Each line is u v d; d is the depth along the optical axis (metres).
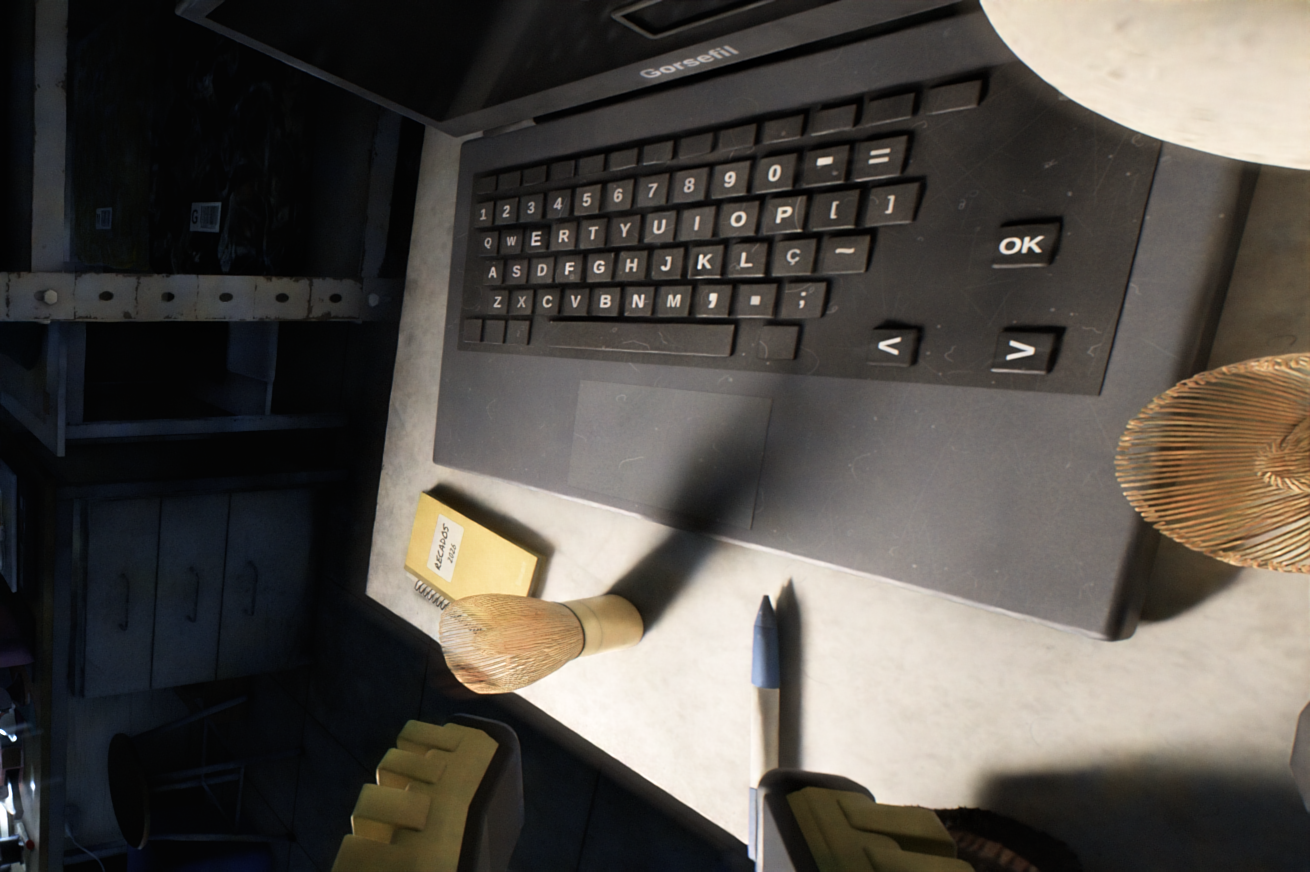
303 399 2.072
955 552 0.307
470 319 0.534
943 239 0.306
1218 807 0.260
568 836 1.357
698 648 0.418
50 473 1.678
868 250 0.327
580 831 1.334
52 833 1.911
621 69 0.399
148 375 2.334
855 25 0.322
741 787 0.401
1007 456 0.292
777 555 0.380
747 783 0.398
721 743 0.409
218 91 0.697
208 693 2.379
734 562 0.399
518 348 0.499
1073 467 0.276
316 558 2.036
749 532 0.377
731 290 0.377
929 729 0.329
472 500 0.564
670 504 0.412
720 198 0.382
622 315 0.432
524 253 0.492
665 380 0.412
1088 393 0.272
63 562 1.739
